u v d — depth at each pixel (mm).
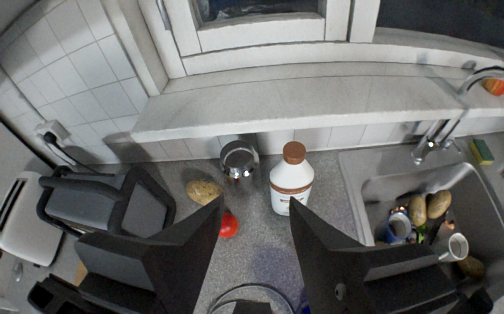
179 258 62
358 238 371
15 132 492
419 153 444
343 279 50
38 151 592
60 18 235
